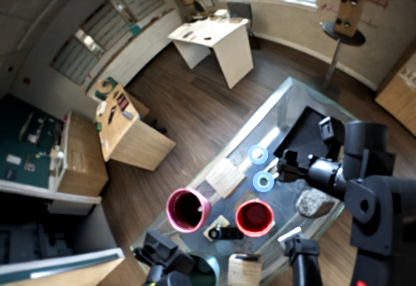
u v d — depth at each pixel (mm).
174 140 1879
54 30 1150
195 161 1667
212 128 1740
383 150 97
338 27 651
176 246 469
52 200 1296
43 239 1464
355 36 626
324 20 1030
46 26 980
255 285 302
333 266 807
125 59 2500
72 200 1548
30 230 1468
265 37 1994
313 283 155
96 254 1200
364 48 891
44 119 1608
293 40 1655
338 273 755
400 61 579
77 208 1724
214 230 439
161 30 2575
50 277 537
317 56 1555
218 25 1314
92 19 1571
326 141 189
